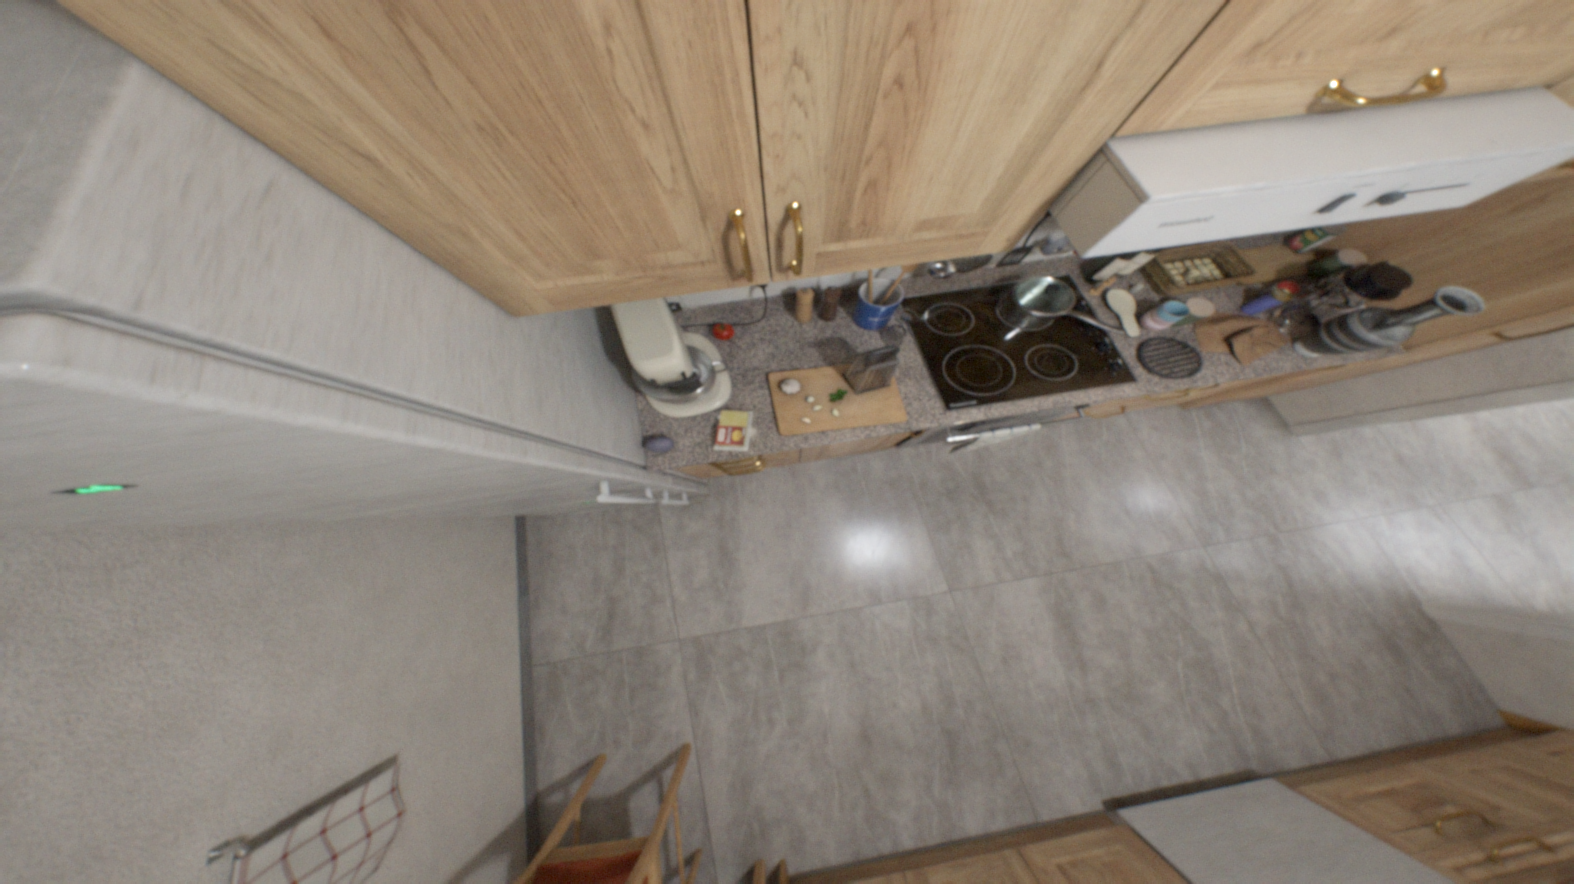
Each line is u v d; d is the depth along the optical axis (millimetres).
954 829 1530
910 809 1552
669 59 334
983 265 1178
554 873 1143
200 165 302
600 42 317
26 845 611
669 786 1410
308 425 334
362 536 1198
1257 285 1331
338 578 1109
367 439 388
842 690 1688
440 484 662
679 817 1546
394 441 408
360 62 304
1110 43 386
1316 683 1691
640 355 864
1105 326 1170
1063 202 584
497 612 1625
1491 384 1479
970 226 630
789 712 1662
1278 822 1322
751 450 1141
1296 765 1595
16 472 329
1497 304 1076
